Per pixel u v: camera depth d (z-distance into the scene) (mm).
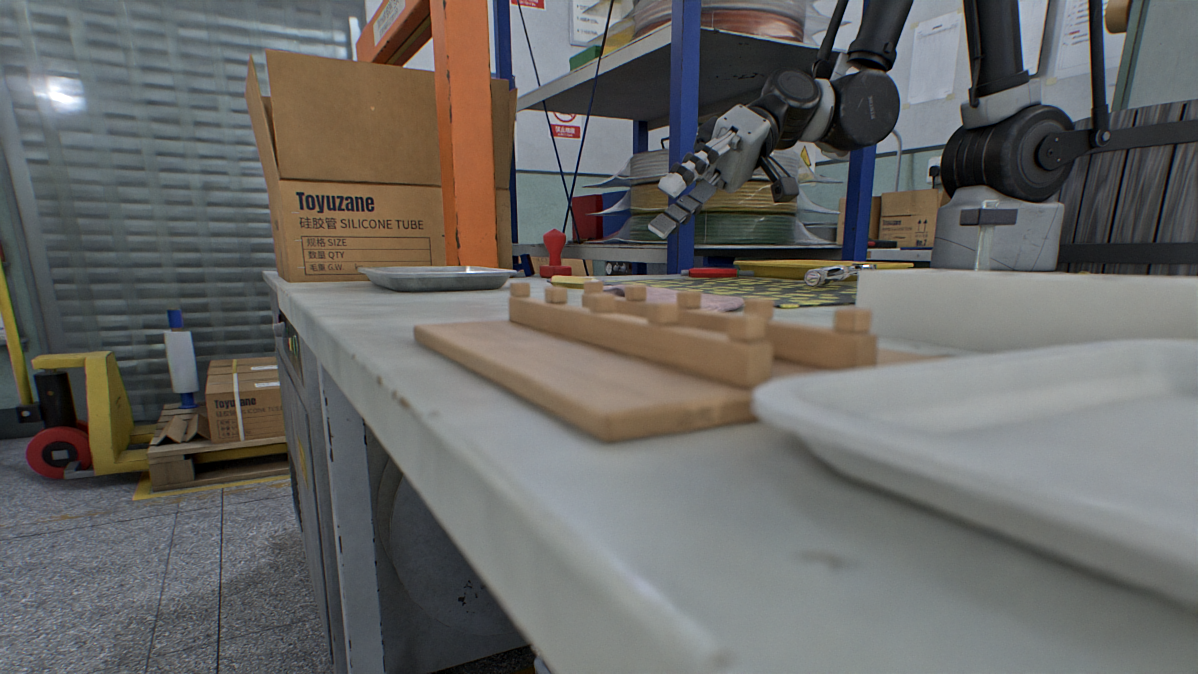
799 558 106
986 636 86
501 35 1805
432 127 1252
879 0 907
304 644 1488
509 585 141
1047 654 82
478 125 1107
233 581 1762
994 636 86
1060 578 101
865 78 891
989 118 985
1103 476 135
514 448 162
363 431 790
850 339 207
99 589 1730
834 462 138
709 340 201
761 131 819
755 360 187
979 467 99
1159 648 84
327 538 1083
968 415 173
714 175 863
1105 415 182
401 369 260
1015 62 966
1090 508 87
